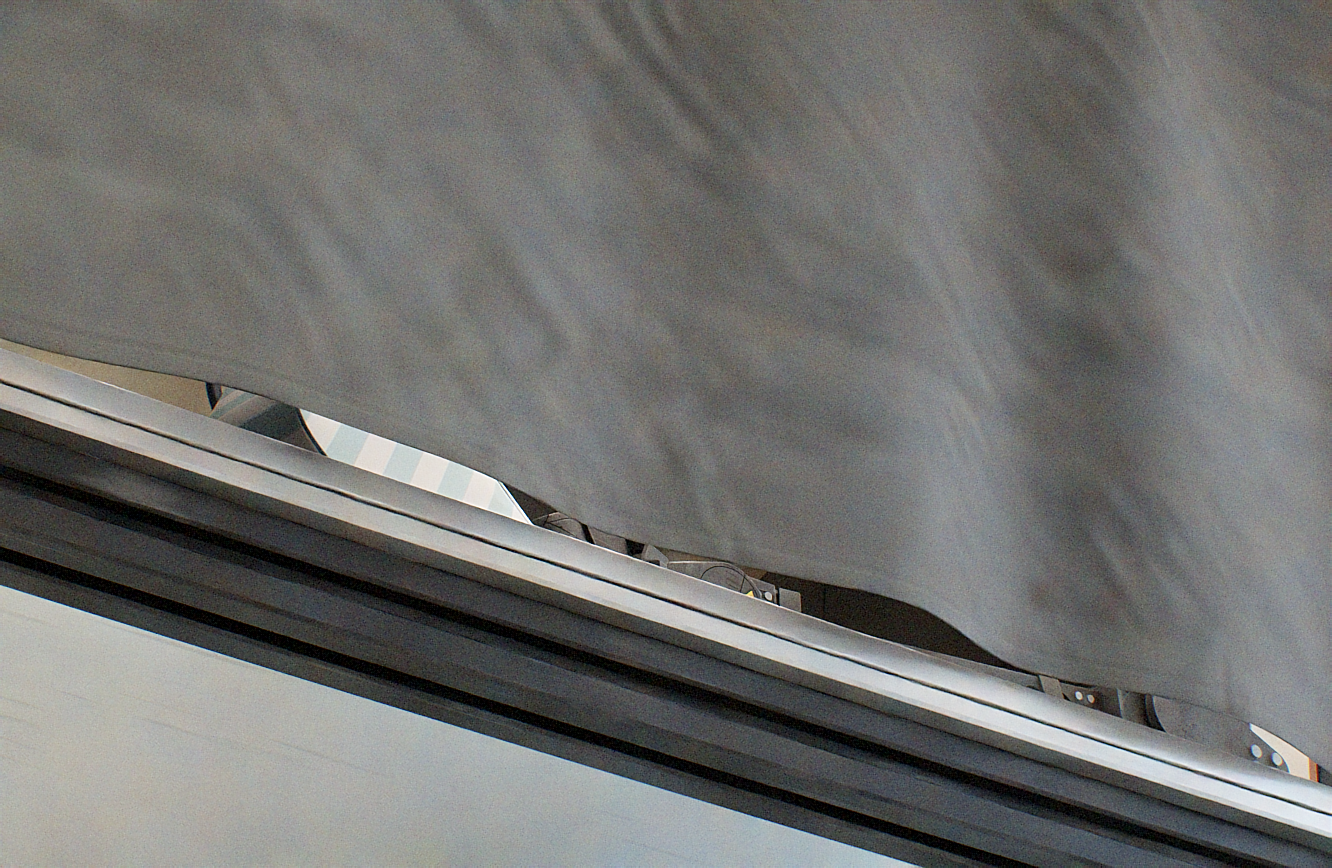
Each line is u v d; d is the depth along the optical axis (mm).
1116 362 1243
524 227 1145
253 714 1175
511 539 1090
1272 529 1243
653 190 1191
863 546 1128
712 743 1098
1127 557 1192
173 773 1217
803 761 1112
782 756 1109
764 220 1195
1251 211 1345
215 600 1041
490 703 1093
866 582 1119
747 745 1104
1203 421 1246
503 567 1084
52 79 1089
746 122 1220
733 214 1193
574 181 1173
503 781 1203
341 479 1070
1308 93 1405
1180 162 1324
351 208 1106
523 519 1824
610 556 1105
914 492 1152
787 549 1118
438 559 1080
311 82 1127
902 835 1145
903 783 1127
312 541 1065
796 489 1133
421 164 1135
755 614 1122
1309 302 1335
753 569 4787
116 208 1071
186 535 1053
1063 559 1187
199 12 1128
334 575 1067
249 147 1100
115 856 1277
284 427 1631
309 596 1053
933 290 1218
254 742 1192
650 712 1093
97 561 1027
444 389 1084
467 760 1192
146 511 1043
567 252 1153
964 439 1190
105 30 1109
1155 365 1248
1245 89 1388
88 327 1042
